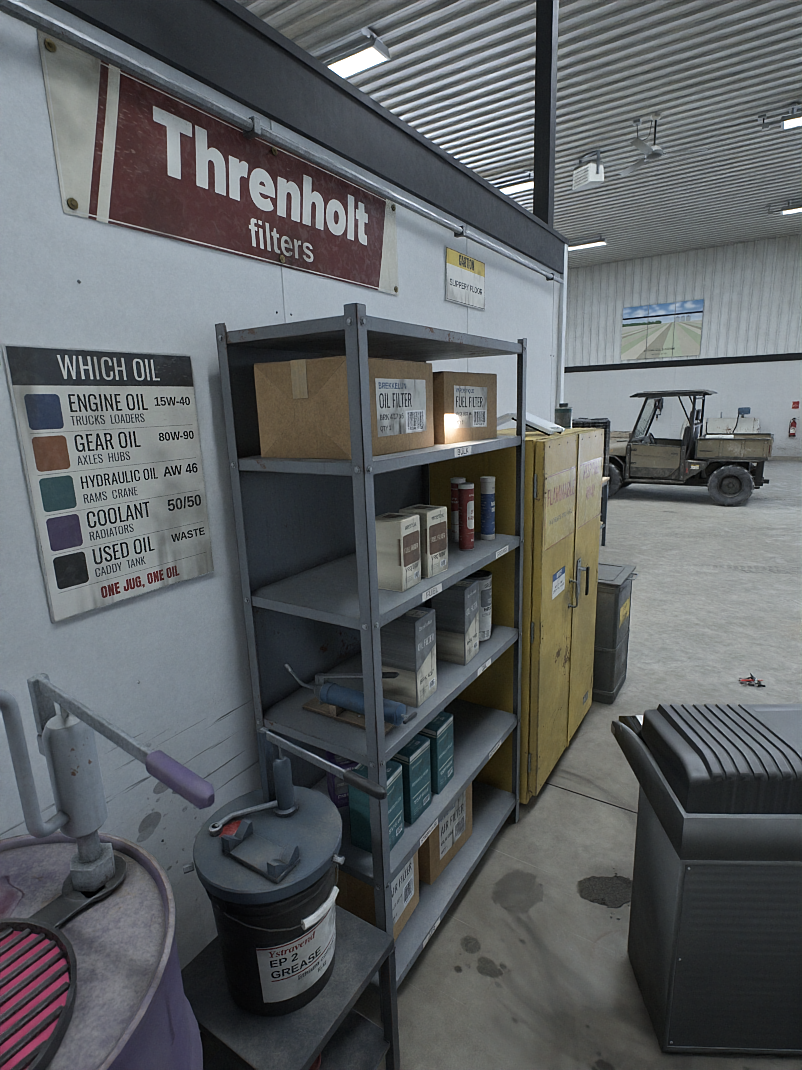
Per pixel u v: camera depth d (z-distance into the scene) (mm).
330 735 1583
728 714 1635
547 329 3578
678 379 16193
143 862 972
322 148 1767
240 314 1565
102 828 1367
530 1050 1591
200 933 1657
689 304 15631
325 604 1505
